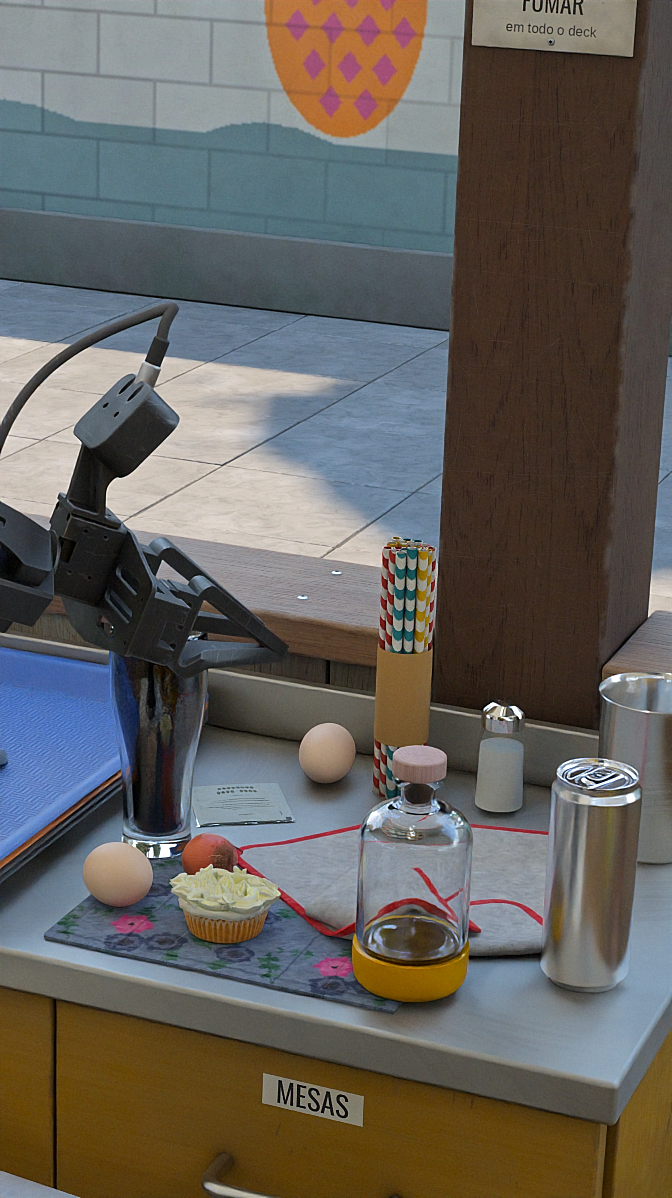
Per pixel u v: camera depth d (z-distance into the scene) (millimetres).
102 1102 1673
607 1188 1568
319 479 6134
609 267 1841
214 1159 1652
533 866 1801
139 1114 1665
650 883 1785
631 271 1840
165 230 8053
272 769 1965
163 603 1311
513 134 1840
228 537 5634
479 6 1819
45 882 1754
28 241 8253
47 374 1368
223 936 1660
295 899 1730
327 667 2042
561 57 1811
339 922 1676
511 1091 1537
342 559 5503
